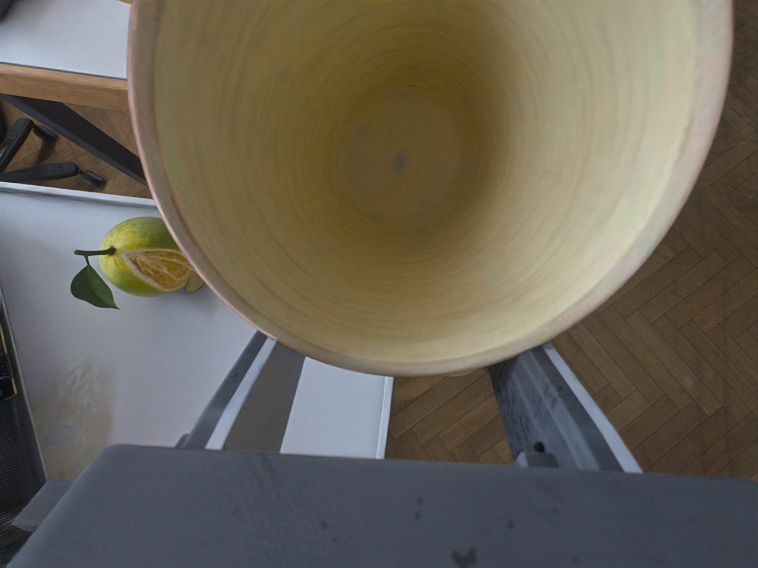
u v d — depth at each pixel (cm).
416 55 10.1
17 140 116.0
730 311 103.1
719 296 104.3
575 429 5.2
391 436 98.4
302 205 10.8
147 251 18.5
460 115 12.3
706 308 103.6
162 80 5.4
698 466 93.3
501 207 10.2
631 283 106.4
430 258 11.7
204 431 5.2
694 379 98.8
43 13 29.8
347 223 13.3
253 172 8.4
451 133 12.9
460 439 97.5
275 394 7.4
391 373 7.7
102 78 27.8
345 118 12.5
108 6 29.6
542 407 6.0
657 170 5.5
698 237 109.1
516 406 7.2
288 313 7.9
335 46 8.5
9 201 25.2
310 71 8.7
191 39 5.5
